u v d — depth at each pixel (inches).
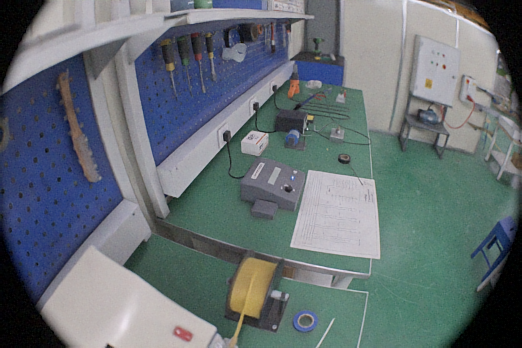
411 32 89.13
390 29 93.20
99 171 20.81
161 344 10.76
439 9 74.03
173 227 32.13
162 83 27.75
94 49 15.73
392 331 40.52
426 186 85.25
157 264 26.23
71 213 17.47
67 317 8.77
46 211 16.03
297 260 27.22
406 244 63.03
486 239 46.31
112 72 21.96
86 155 17.59
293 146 47.65
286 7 48.78
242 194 35.15
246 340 18.87
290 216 33.30
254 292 16.92
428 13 78.74
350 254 27.30
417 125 99.26
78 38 8.05
